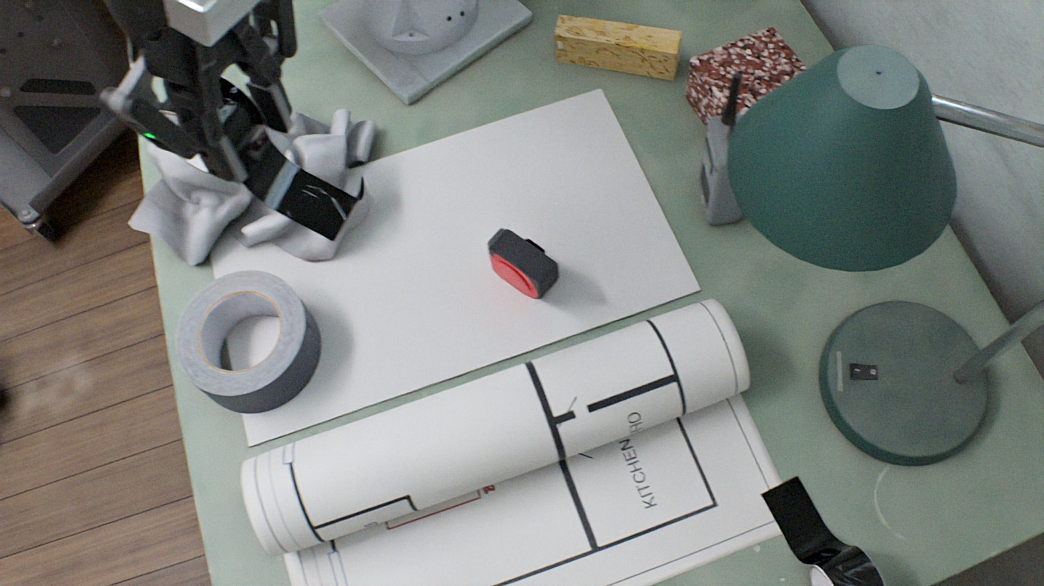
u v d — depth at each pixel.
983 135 0.791
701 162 0.876
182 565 1.466
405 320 0.811
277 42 0.512
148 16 0.406
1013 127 0.419
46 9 1.481
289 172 0.578
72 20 1.543
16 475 1.551
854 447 0.738
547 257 0.771
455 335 0.802
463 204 0.864
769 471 0.733
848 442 0.740
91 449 1.570
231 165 0.508
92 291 1.724
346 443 0.690
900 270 0.811
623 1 0.979
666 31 0.897
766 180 0.448
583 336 0.798
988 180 0.808
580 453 0.749
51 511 1.518
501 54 0.952
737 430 0.751
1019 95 0.720
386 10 0.900
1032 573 0.942
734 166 0.473
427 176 0.881
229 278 0.783
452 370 0.786
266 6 0.498
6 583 1.458
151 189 0.861
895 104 0.395
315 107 0.933
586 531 0.719
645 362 0.706
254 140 0.543
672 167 0.875
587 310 0.806
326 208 0.580
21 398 1.623
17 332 1.690
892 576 0.687
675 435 0.752
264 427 0.770
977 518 0.703
